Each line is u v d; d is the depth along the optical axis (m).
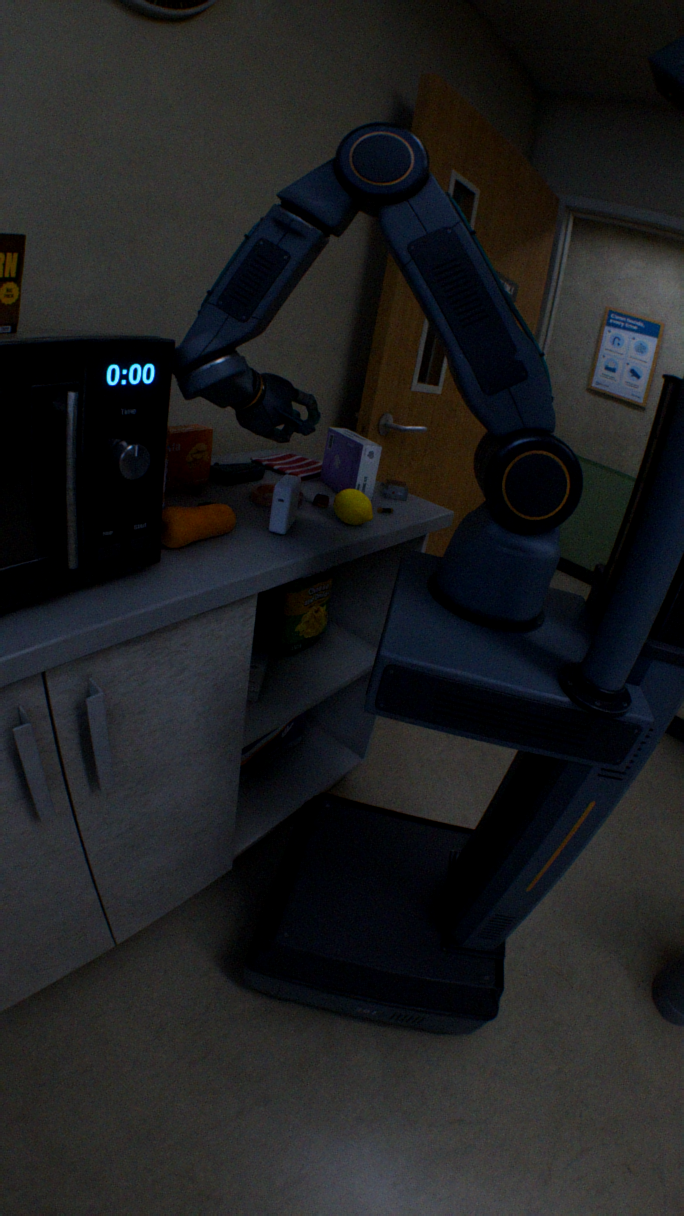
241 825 1.198
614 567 0.645
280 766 1.398
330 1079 0.763
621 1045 0.804
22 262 0.494
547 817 0.667
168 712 0.712
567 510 0.540
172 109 0.673
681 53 0.196
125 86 0.581
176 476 0.926
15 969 0.646
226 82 0.702
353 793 1.525
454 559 0.616
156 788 0.761
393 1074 0.782
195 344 0.535
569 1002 0.936
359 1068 0.792
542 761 0.732
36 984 0.704
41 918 0.658
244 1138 0.617
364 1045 0.843
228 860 1.062
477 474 0.605
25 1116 0.531
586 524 3.321
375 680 0.530
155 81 0.610
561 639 0.600
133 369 0.492
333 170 0.432
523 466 0.525
